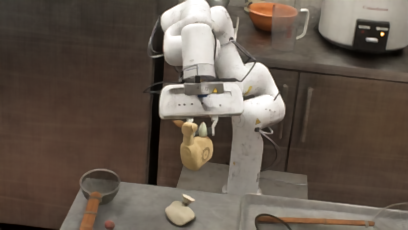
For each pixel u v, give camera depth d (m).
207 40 1.780
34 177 3.065
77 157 3.012
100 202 1.889
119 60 2.834
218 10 2.186
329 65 2.876
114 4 2.750
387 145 2.985
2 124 2.983
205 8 2.054
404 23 2.983
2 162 3.051
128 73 2.852
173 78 2.951
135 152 2.981
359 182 3.060
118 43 2.808
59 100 2.920
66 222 1.828
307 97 2.873
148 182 3.139
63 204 3.104
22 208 3.129
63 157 3.018
